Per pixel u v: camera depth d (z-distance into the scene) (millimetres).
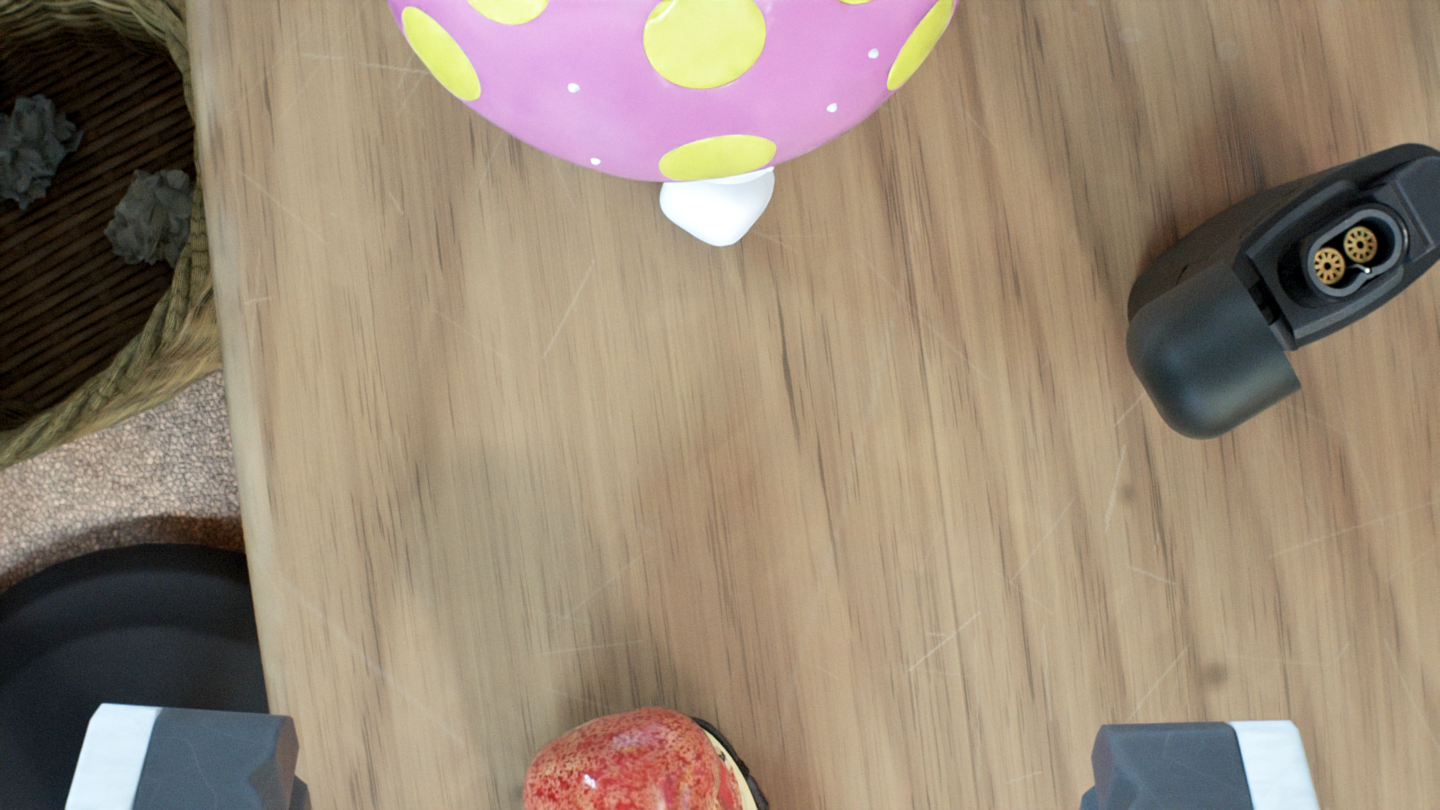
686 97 227
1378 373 337
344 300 325
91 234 823
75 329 822
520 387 327
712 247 329
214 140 324
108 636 797
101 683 793
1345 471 337
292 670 325
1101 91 333
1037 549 333
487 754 327
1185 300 251
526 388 327
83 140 822
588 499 328
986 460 332
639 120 231
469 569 327
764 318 330
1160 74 334
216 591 810
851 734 331
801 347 330
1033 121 333
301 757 325
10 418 775
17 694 793
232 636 802
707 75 224
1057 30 333
